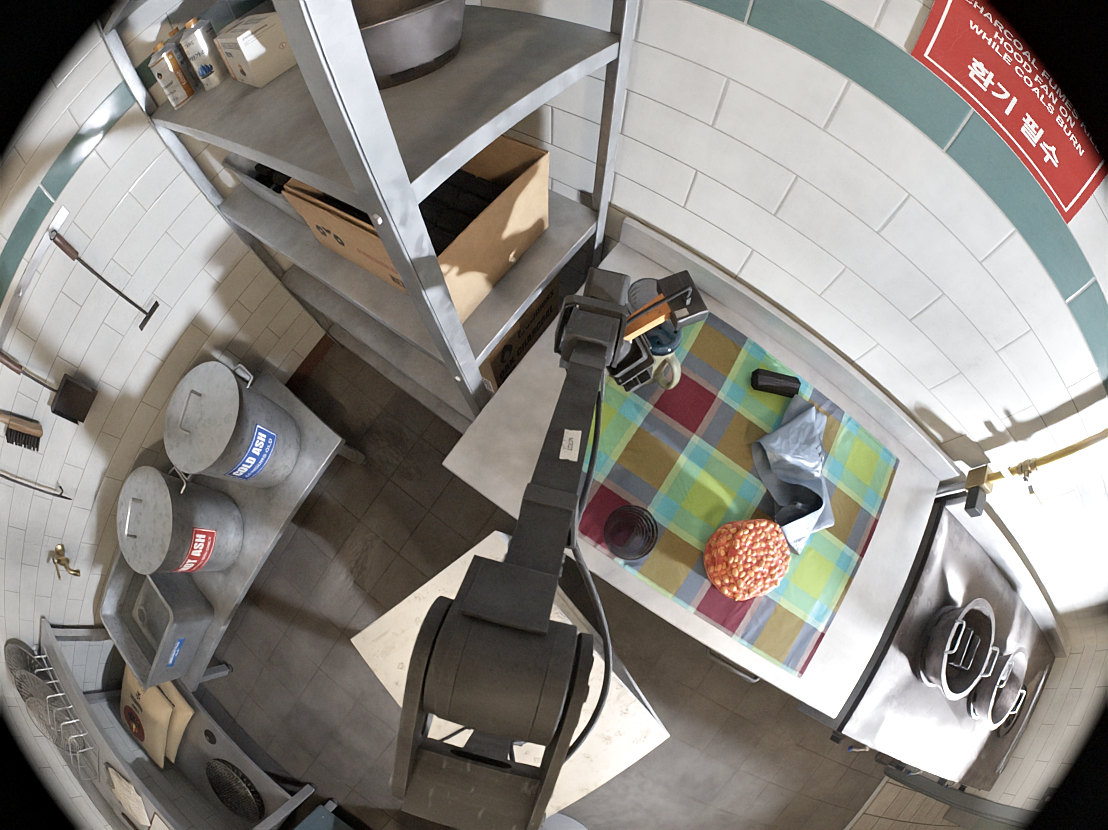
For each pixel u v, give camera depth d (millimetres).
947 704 636
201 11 345
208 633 1162
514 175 705
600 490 754
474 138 365
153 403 1016
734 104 479
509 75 388
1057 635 553
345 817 1240
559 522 274
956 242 393
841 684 654
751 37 360
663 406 792
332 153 358
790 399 797
